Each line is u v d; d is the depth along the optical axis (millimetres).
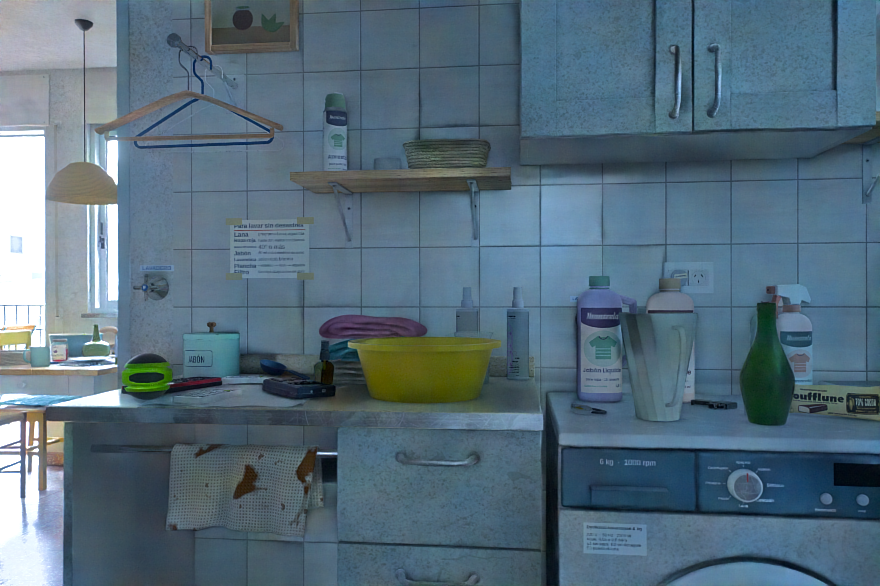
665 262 1685
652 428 1191
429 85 1757
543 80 1427
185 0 1831
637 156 1626
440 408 1217
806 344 1437
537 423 1165
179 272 1832
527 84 1431
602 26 1422
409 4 1763
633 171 1700
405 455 1219
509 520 1201
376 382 1303
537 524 1195
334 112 1653
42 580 2685
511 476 1201
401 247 1765
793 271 1657
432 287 1756
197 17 1827
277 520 1310
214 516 1325
